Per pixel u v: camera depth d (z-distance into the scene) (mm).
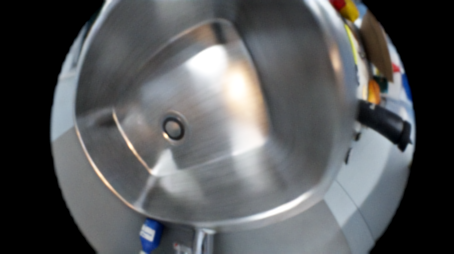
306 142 109
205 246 92
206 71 158
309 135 98
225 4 70
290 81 93
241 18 90
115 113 163
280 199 111
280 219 130
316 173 94
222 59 151
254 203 122
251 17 73
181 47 131
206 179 200
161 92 165
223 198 148
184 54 139
